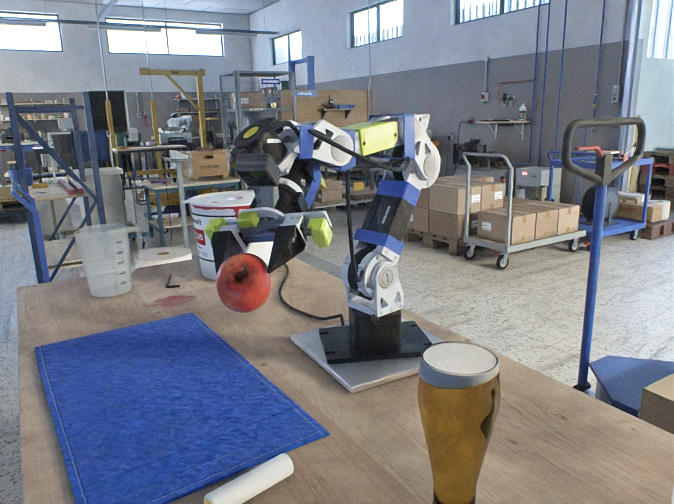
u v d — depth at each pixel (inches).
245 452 24.75
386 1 377.12
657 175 267.67
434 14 332.24
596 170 66.55
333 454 24.68
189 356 34.97
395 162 31.40
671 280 157.08
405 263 183.24
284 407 28.49
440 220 195.77
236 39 569.89
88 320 42.32
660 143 282.27
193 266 57.02
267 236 25.97
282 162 26.73
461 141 328.60
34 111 170.43
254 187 25.84
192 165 226.20
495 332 123.98
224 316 42.33
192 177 228.24
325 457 24.48
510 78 289.78
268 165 24.19
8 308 149.90
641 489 21.80
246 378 31.79
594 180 65.52
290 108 240.37
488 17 301.72
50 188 163.58
